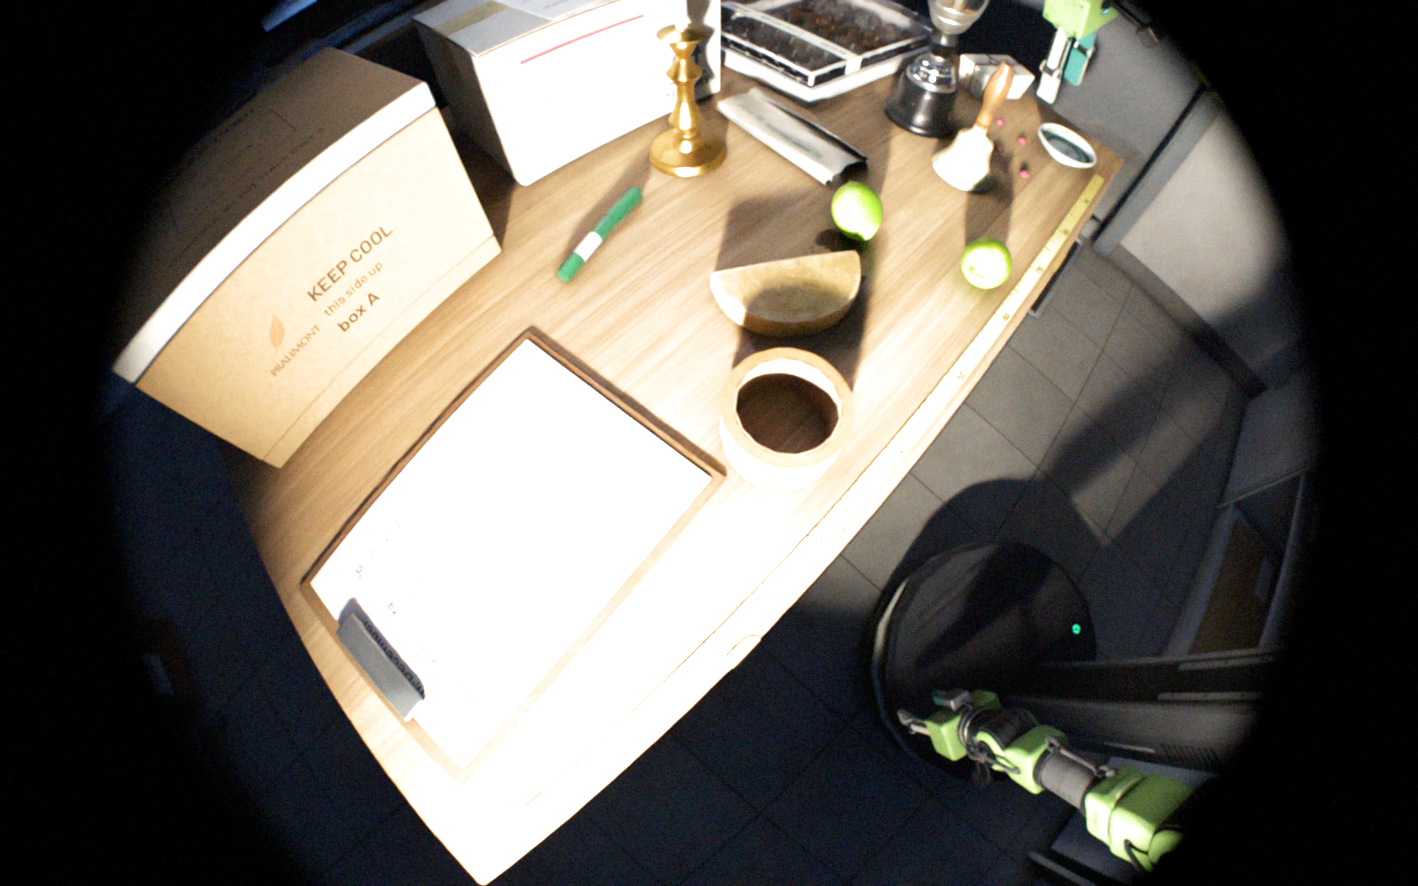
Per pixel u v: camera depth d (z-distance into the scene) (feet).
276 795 3.222
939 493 4.369
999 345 1.495
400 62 5.208
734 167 1.785
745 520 1.298
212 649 3.708
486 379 1.442
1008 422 4.624
